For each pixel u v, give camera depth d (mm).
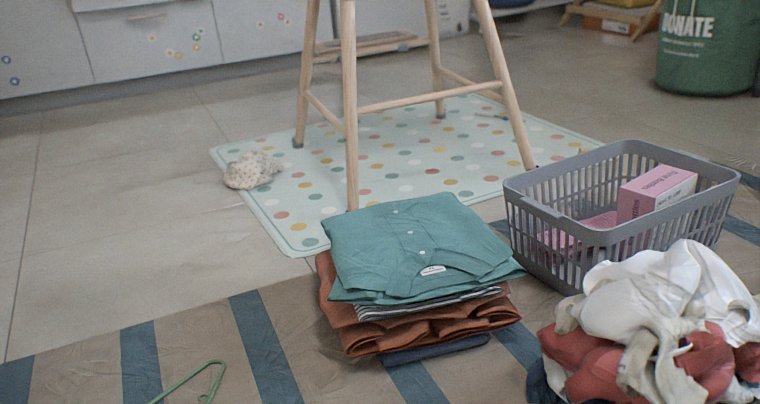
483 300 1076
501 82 1655
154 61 2735
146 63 2726
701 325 828
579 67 2640
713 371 837
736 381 860
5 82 2551
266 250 1489
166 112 2542
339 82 2752
